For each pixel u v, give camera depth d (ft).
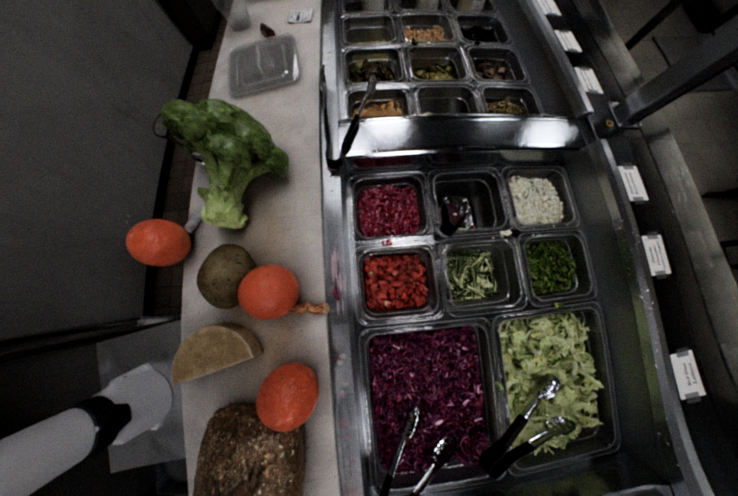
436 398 1.129
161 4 3.898
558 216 1.278
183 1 3.959
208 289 0.686
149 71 3.741
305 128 1.051
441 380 1.104
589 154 1.097
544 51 1.245
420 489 0.865
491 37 1.576
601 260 1.098
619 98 1.124
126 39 3.253
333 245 0.983
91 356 2.638
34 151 2.213
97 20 2.851
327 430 0.791
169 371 1.386
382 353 1.128
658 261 0.920
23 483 0.711
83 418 0.891
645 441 0.857
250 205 0.970
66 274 2.461
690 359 0.827
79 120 2.643
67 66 2.518
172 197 4.244
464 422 1.080
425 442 1.064
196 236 0.941
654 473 0.816
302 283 0.903
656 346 0.827
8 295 1.975
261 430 0.644
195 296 0.889
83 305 2.627
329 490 0.744
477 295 1.312
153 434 1.295
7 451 0.711
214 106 0.575
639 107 0.970
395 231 1.245
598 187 1.073
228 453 0.573
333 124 1.110
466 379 1.097
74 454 0.824
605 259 1.074
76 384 2.417
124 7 3.214
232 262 0.738
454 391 1.098
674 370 0.818
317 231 0.946
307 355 0.847
